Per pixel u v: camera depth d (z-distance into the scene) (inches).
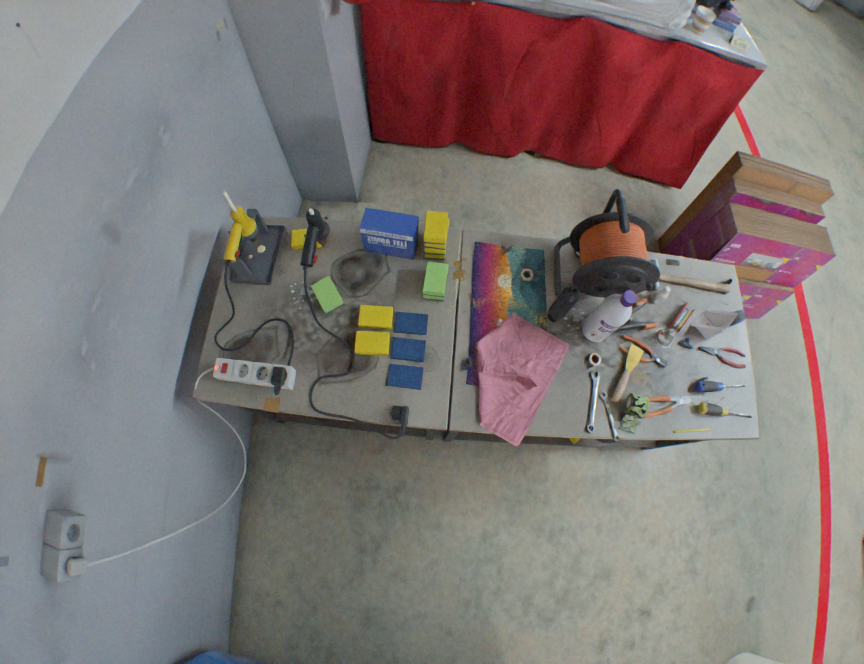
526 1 55.01
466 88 72.82
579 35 58.28
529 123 77.77
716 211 62.58
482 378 43.41
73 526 25.74
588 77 65.57
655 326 45.56
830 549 60.44
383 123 83.23
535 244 49.65
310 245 40.73
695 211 69.29
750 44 56.74
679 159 81.13
